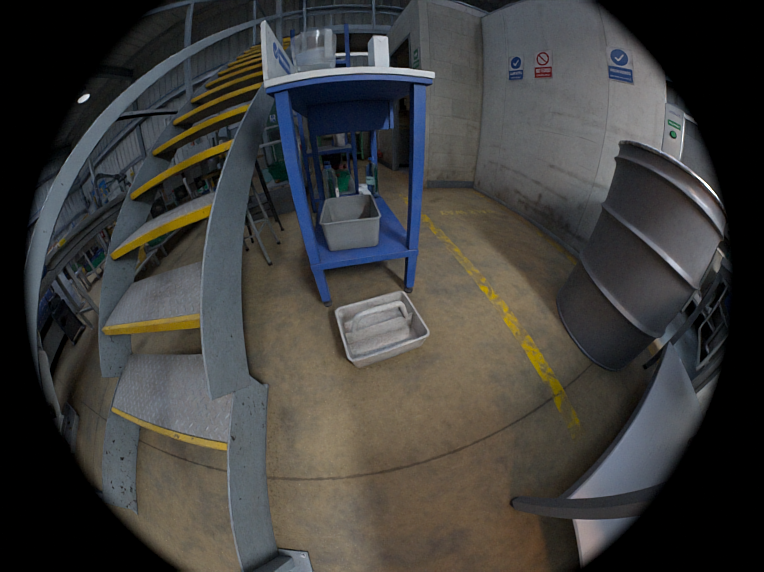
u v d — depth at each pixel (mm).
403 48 1519
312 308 869
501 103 1343
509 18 525
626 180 296
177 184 1516
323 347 717
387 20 2288
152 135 2422
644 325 293
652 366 338
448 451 421
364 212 977
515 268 1034
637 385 332
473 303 853
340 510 297
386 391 585
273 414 510
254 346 710
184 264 1248
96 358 412
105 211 609
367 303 782
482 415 490
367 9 1974
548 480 261
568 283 734
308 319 821
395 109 2440
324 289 805
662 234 186
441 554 167
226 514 204
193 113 632
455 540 198
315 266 719
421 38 1049
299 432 475
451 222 1496
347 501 321
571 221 1102
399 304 658
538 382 532
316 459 414
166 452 284
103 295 303
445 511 280
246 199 631
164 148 542
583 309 579
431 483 354
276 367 645
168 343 667
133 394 285
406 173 2956
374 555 183
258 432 419
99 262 1277
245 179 616
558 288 884
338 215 965
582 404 410
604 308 466
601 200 780
